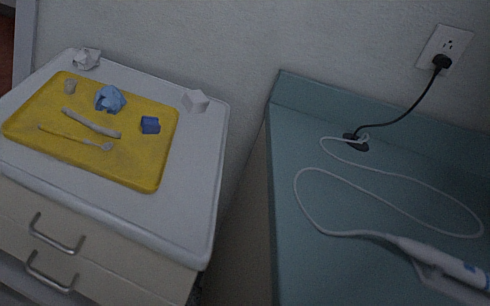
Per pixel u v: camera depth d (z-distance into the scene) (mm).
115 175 586
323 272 485
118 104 758
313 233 542
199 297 1156
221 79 925
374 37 770
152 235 516
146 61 986
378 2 746
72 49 992
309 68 838
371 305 456
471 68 726
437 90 760
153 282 552
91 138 678
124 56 1005
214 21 882
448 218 627
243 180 951
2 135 646
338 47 801
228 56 898
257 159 855
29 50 1098
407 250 505
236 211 921
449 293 486
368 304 457
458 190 704
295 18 814
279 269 478
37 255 636
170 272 532
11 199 610
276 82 857
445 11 711
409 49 754
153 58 975
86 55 925
